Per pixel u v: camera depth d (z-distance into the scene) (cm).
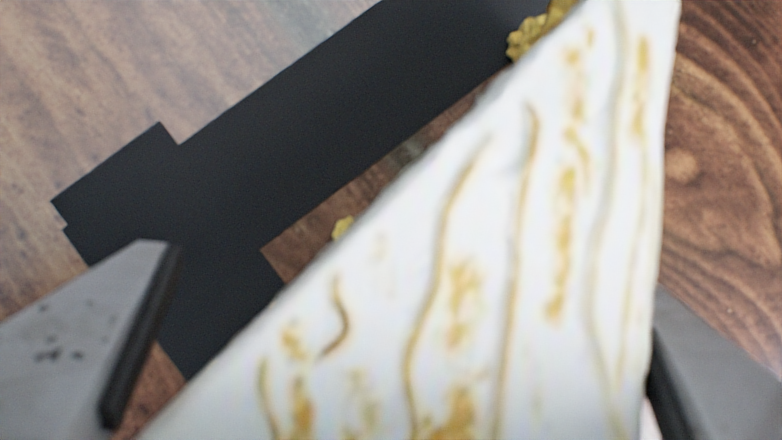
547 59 9.1
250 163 16.4
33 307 8.6
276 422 8.3
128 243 16.1
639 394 8.9
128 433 15.8
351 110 16.7
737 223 17.1
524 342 8.6
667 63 9.2
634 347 8.8
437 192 8.8
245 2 16.8
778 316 16.9
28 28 16.4
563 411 8.7
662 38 9.1
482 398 8.6
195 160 16.4
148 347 8.9
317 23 16.9
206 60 16.6
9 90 16.3
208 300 16.1
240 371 8.5
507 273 8.7
